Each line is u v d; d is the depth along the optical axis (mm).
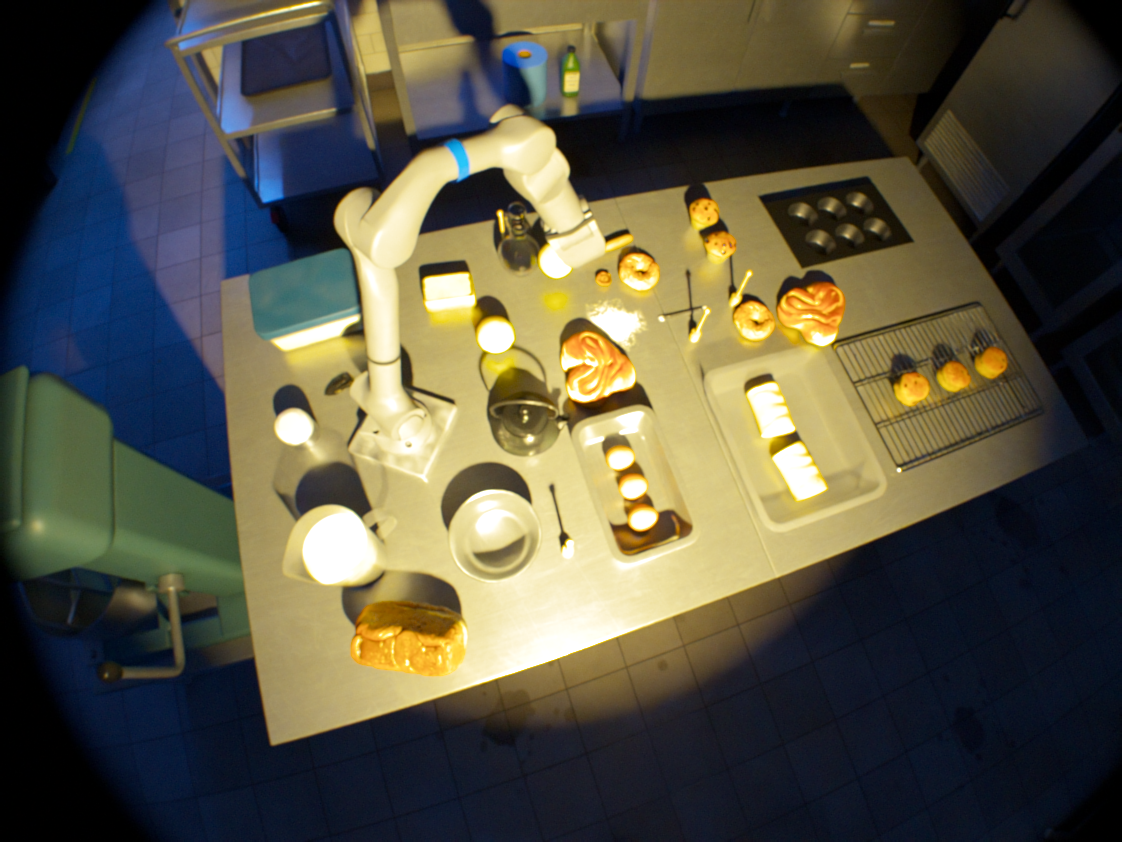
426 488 949
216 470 1782
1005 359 1130
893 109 2942
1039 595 1936
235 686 1543
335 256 1005
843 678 1756
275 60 1844
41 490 591
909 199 1366
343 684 817
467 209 2312
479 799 1514
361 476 944
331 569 784
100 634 991
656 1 1951
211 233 2138
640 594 921
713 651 1748
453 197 2329
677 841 1525
